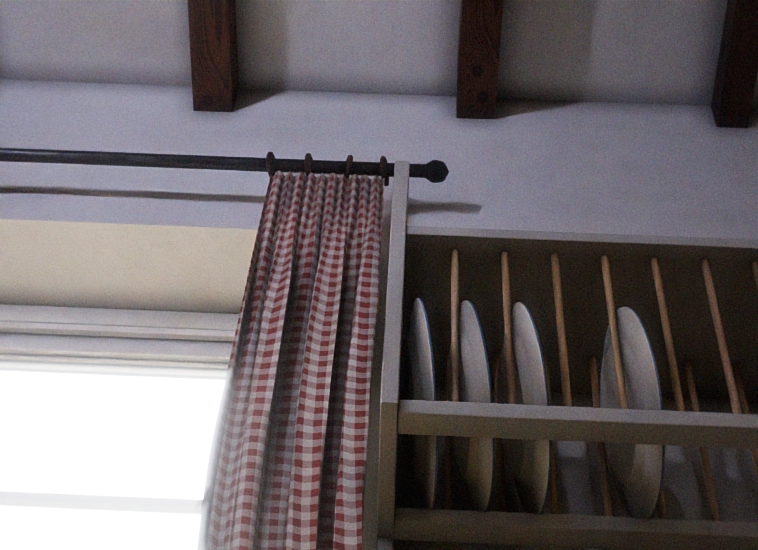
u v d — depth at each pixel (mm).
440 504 2021
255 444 2005
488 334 2151
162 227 2545
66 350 2570
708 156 2747
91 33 2856
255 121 2813
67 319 2612
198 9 2724
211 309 2635
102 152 2564
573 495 2039
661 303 1987
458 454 1956
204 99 2825
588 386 2195
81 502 2307
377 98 2888
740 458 2103
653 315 2121
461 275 2097
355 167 2550
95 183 2639
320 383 2088
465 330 1925
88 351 2569
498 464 1988
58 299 2636
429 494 1885
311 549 1859
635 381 1874
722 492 2049
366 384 2098
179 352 2571
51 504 2310
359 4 2802
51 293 2629
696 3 2774
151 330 2591
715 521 1897
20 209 2572
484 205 2609
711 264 2070
